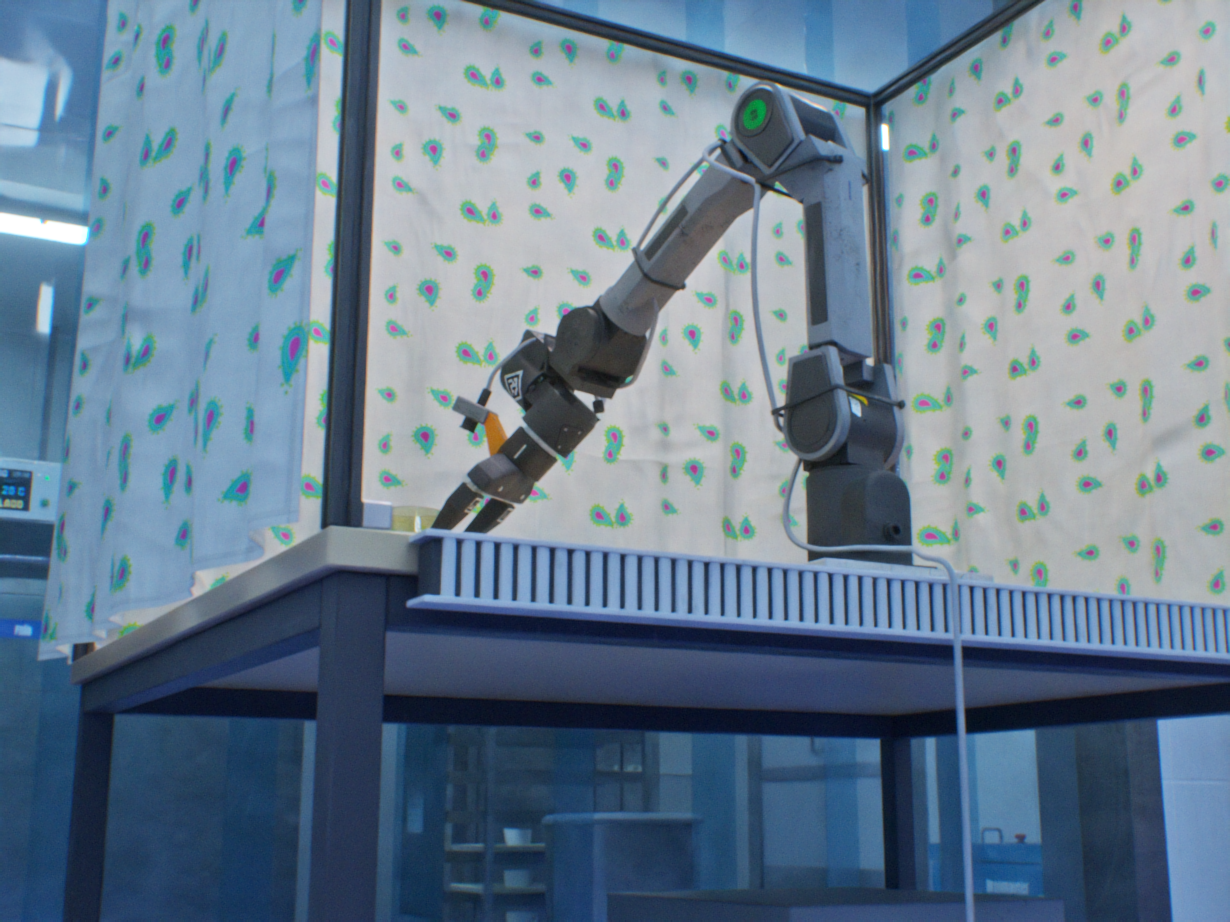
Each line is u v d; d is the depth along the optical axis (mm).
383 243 2024
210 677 1283
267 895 5872
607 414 2143
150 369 1361
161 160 1427
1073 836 2680
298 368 956
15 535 5418
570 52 2229
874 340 2360
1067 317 2065
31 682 5107
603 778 4977
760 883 7205
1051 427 2057
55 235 5327
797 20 4067
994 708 2006
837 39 4166
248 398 1105
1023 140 2165
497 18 2181
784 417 1251
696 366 2219
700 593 1018
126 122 1683
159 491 1316
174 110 1427
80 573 1560
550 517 2063
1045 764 2759
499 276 2101
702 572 1022
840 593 1072
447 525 1458
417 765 6148
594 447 2119
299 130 1008
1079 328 2050
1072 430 2034
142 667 1424
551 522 2062
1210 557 1818
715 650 1089
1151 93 1970
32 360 6567
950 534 2242
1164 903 2567
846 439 1218
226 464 1106
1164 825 2602
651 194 2234
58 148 4832
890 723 2184
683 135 2299
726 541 2179
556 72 2212
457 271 2067
